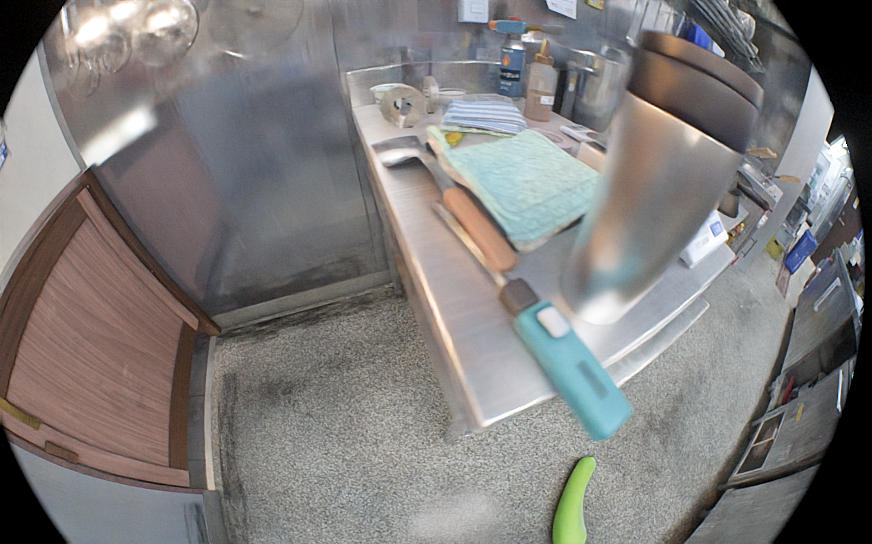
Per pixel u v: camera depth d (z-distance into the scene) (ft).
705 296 3.423
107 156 1.257
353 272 3.668
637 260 0.420
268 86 1.668
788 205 1.922
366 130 1.563
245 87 1.588
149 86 1.123
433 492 2.222
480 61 1.947
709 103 0.173
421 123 1.591
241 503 1.962
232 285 3.089
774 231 2.498
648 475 1.885
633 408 2.511
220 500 1.919
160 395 1.890
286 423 2.717
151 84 1.123
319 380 3.104
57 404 0.536
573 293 0.627
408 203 0.993
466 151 1.124
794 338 1.677
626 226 0.404
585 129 1.467
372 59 1.795
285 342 3.459
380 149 1.282
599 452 2.258
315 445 2.563
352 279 3.747
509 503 2.062
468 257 0.801
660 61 0.206
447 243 0.844
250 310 3.530
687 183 0.269
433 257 0.807
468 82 2.058
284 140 2.083
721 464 1.510
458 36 1.790
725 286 3.493
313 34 1.476
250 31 1.255
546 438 2.493
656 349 0.712
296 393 2.981
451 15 1.622
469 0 1.451
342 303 3.869
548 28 1.346
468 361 0.593
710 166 0.226
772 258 3.850
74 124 0.790
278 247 2.939
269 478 2.239
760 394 1.844
